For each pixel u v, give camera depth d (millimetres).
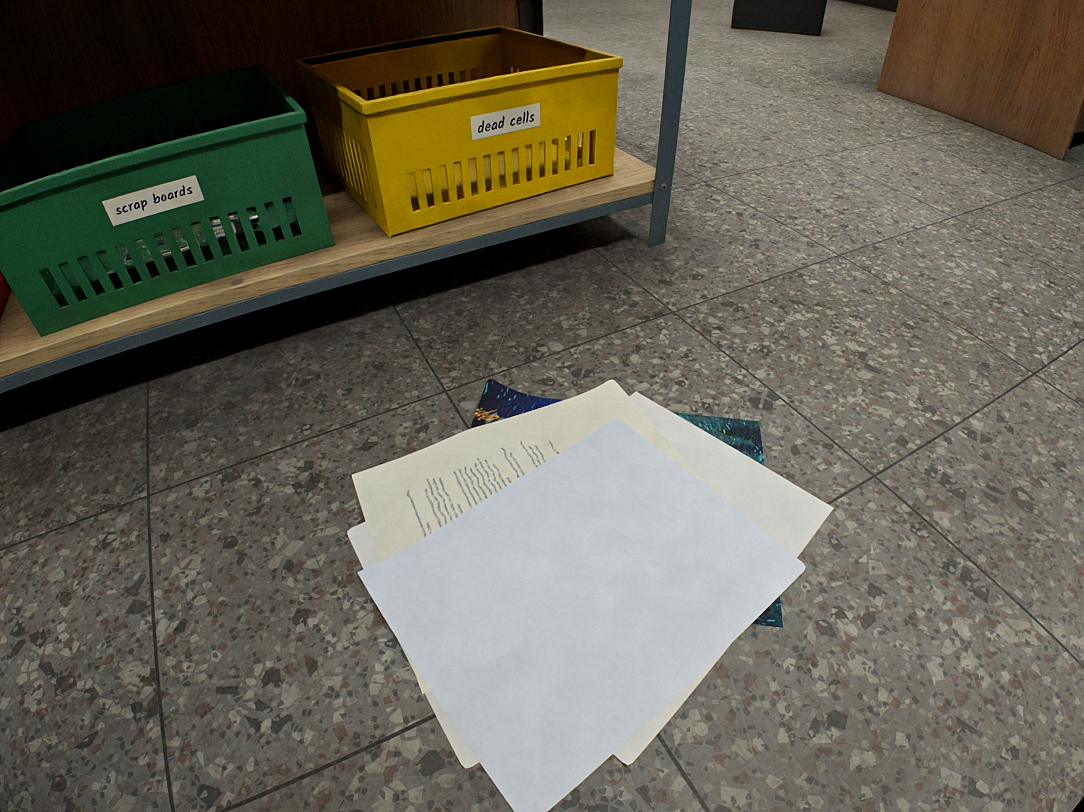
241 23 753
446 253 687
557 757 350
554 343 668
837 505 487
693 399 591
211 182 546
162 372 649
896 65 1423
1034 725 339
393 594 435
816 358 635
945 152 1139
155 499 510
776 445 541
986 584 422
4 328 556
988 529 460
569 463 527
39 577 446
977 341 653
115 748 349
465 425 572
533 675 389
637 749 352
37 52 645
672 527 473
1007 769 321
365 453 548
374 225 686
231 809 326
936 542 454
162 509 502
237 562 461
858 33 2203
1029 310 701
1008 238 851
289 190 590
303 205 607
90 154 755
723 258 804
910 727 350
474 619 420
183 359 666
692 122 1258
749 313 703
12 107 667
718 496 493
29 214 474
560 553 458
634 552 457
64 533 481
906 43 1374
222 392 620
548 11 2545
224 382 632
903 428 552
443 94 592
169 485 523
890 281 753
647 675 387
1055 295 728
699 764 344
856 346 650
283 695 381
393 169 615
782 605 422
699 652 397
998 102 1227
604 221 897
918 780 325
